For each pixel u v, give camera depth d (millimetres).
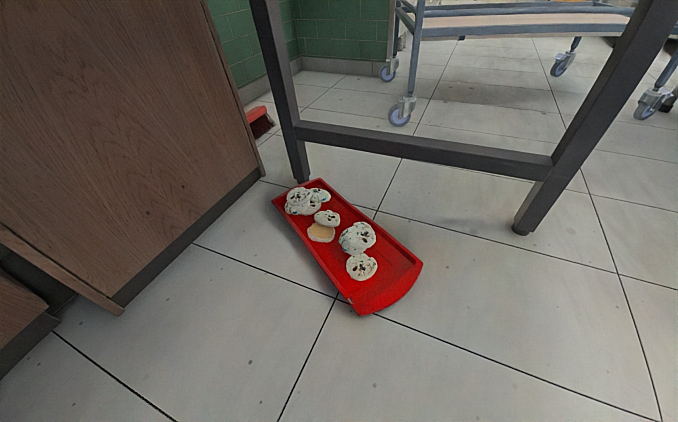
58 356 514
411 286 563
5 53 328
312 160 983
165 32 513
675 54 924
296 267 642
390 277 605
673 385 435
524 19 1076
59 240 441
